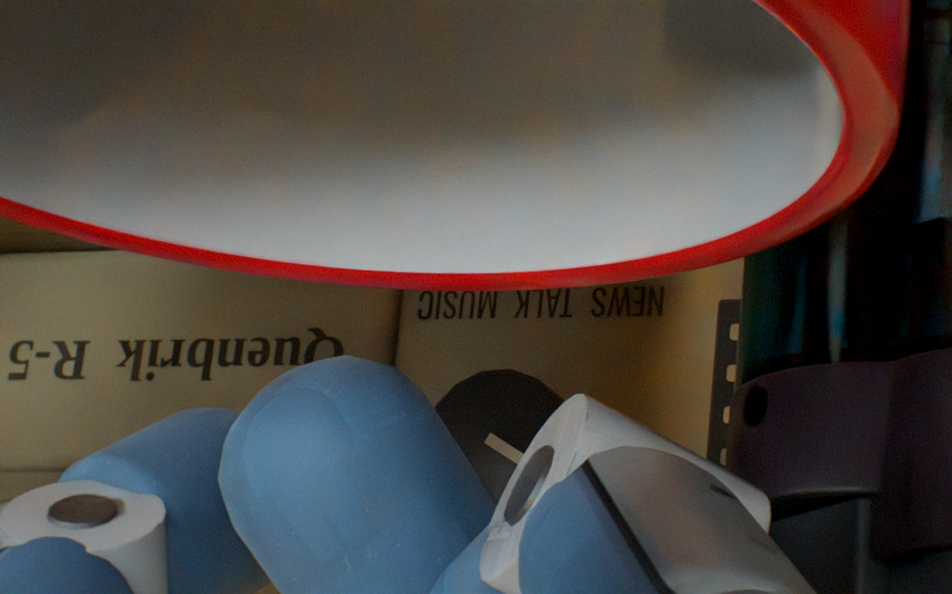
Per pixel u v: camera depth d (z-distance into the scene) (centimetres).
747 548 17.1
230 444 22.2
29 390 51.2
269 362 49.3
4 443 51.0
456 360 47.8
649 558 16.9
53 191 19.8
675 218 19.1
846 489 23.9
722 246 18.7
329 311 49.2
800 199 17.7
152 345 50.4
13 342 51.7
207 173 20.4
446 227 20.3
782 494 24.3
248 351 49.5
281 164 20.5
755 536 17.7
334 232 20.4
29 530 24.0
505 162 20.3
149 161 20.3
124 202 20.1
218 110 20.6
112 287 51.2
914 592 23.3
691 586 16.2
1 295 52.2
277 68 20.8
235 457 22.0
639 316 46.7
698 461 20.5
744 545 17.1
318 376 22.0
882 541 23.6
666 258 19.1
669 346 46.2
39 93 19.9
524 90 20.4
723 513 18.0
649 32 19.9
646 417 46.0
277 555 21.9
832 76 15.4
